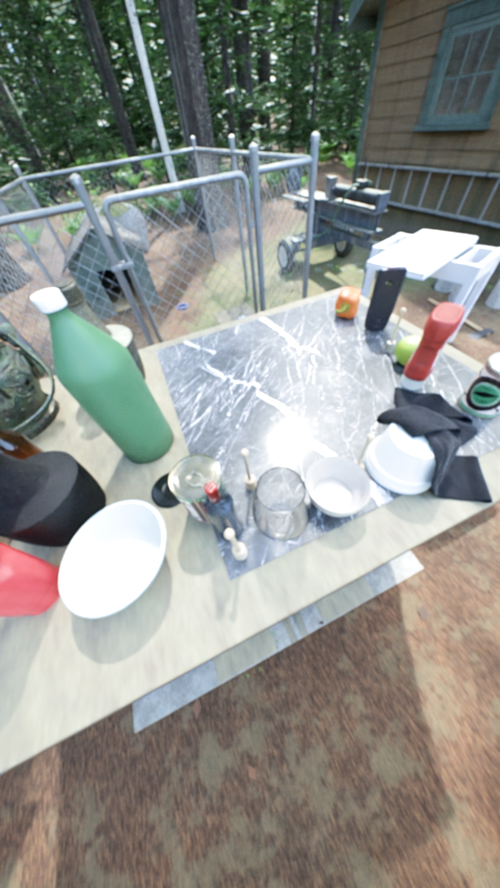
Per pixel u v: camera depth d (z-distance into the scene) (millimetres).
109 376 356
